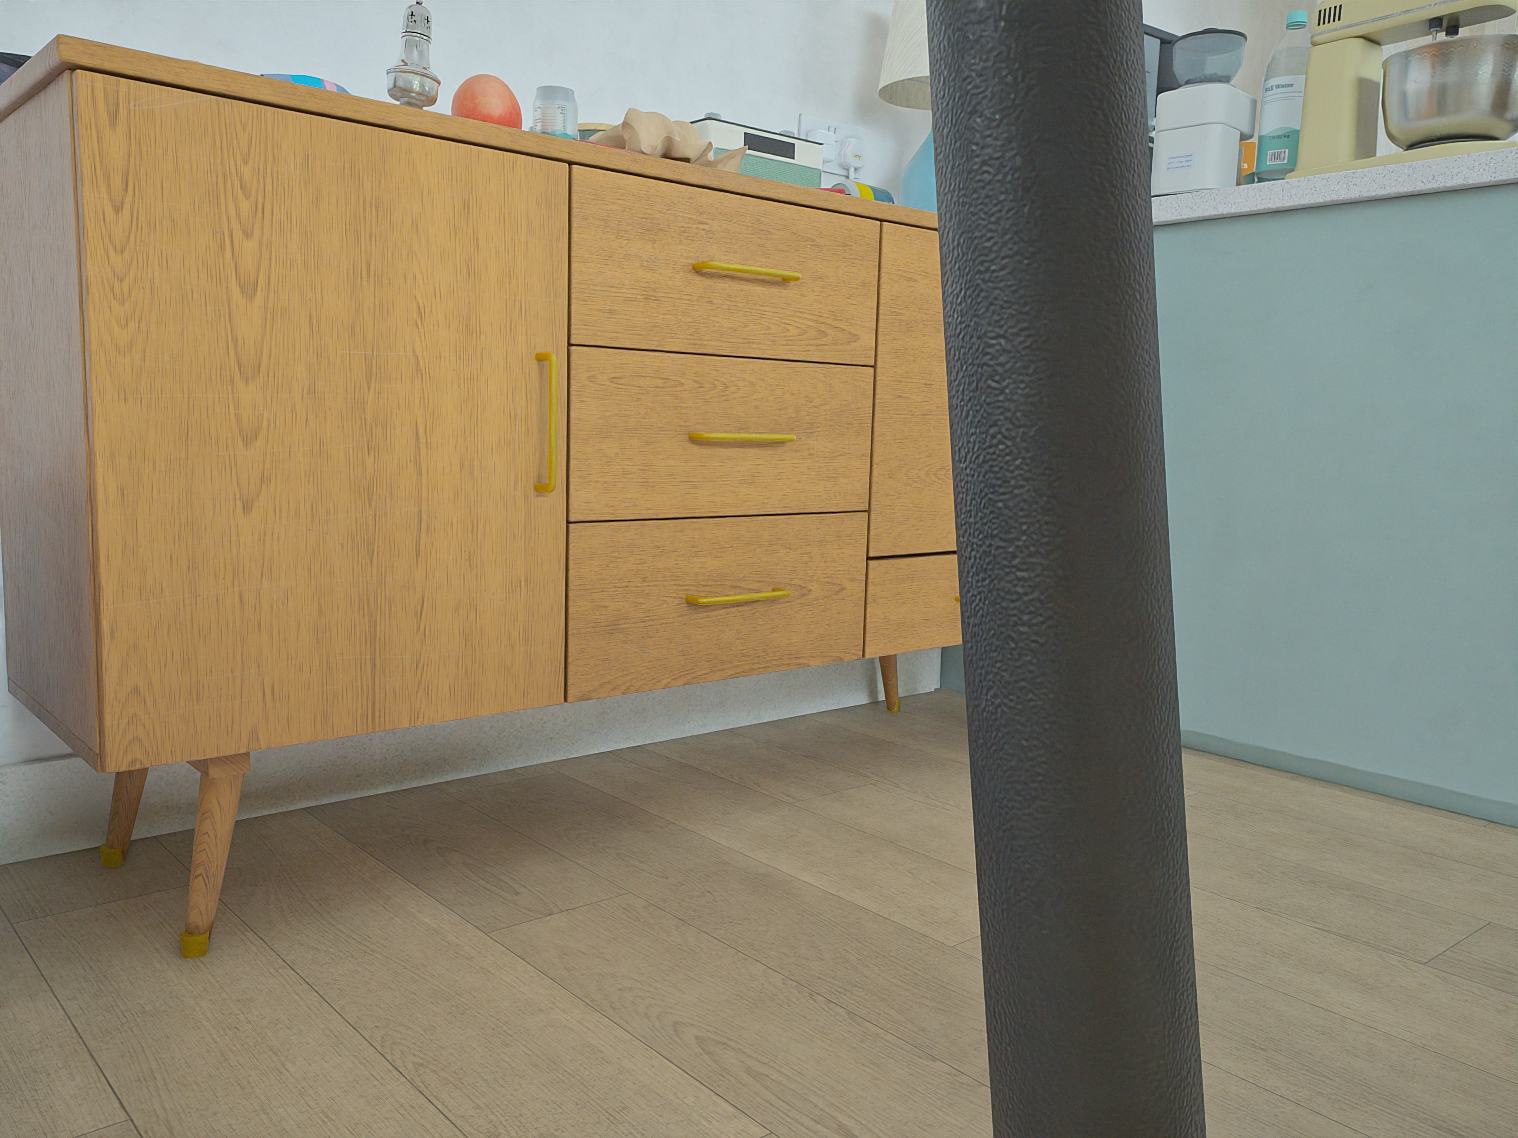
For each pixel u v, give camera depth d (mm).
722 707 2091
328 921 1276
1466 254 1710
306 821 1580
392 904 1323
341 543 1194
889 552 1706
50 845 1442
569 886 1385
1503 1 1759
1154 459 104
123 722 1086
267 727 1168
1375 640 1830
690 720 2048
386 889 1364
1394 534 1801
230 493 1122
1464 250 1712
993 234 103
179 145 1064
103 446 1051
